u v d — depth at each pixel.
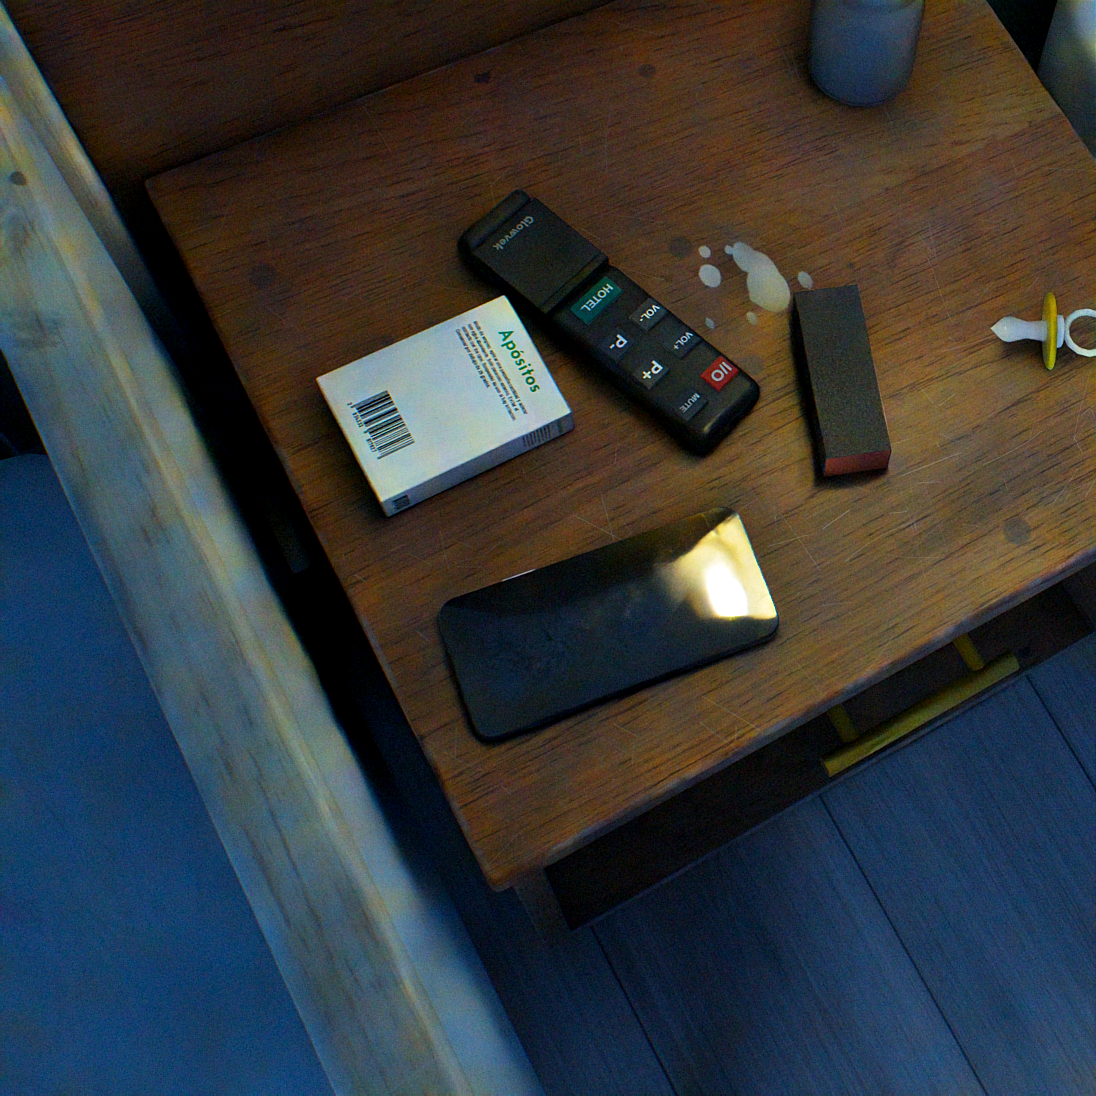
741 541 0.905
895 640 0.906
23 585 0.960
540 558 0.893
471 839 0.833
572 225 0.972
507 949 1.327
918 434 0.955
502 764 0.848
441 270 0.948
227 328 0.915
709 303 0.967
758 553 0.913
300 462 0.893
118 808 0.921
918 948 1.377
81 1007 0.880
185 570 0.521
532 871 0.842
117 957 0.892
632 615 0.880
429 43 0.981
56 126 0.822
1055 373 0.984
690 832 1.221
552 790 0.847
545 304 0.927
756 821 1.231
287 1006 0.897
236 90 0.927
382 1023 0.480
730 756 0.871
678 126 1.009
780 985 1.349
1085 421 0.975
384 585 0.874
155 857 0.915
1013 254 1.011
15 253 0.552
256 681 0.512
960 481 0.948
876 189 1.014
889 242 1.001
